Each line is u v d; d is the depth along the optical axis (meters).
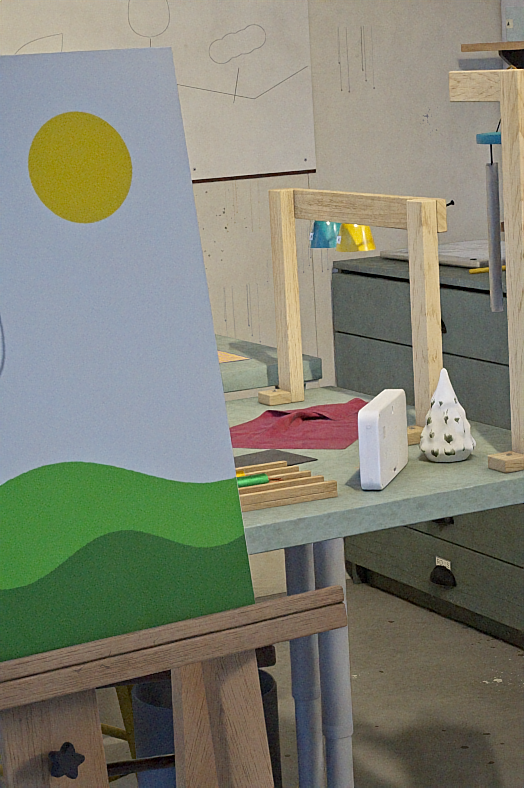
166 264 1.637
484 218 5.041
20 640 1.548
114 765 2.664
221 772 1.715
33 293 1.572
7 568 1.546
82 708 1.592
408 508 2.305
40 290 1.576
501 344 4.168
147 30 4.516
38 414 1.568
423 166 4.932
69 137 1.597
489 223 2.515
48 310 1.578
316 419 2.815
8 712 1.558
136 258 1.623
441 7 4.896
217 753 1.717
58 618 1.567
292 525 2.232
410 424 2.745
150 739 3.201
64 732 1.583
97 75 1.614
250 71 4.657
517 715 3.905
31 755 1.567
